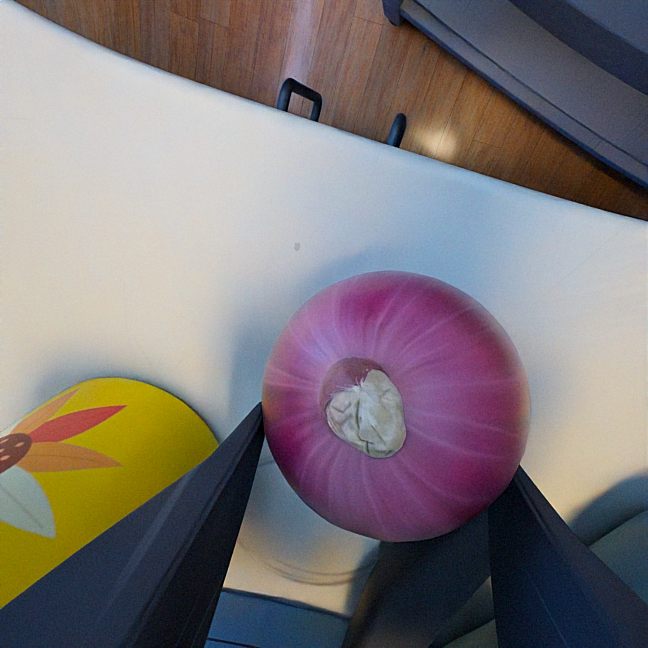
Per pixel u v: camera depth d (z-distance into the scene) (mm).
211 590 94
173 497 80
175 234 142
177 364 164
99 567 66
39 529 108
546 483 154
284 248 137
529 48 708
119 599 62
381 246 130
